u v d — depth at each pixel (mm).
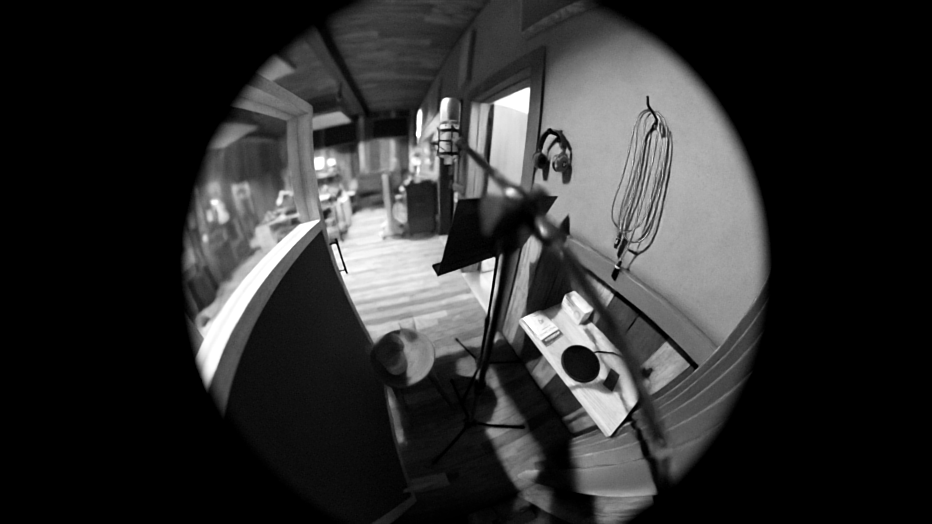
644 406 75
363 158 4376
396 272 2273
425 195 2997
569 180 678
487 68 902
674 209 310
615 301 572
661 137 247
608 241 573
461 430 854
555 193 775
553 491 347
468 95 1261
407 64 1603
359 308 1661
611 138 431
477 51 911
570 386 458
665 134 247
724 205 149
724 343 120
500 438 813
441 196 2948
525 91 1397
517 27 460
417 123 4457
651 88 199
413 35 906
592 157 537
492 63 828
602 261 571
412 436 776
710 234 211
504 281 232
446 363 1287
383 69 1592
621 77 263
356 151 4144
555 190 770
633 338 493
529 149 824
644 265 446
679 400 177
